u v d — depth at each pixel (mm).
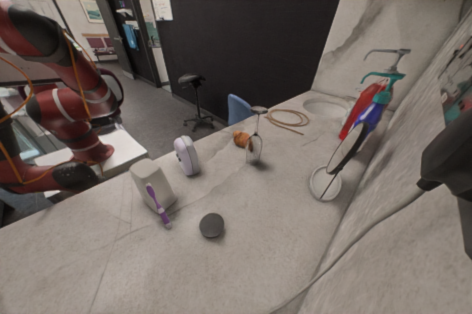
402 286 108
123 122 2729
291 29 1303
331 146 720
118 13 3908
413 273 106
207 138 735
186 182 525
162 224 412
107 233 390
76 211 431
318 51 1237
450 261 88
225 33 1917
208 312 289
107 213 430
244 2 1591
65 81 476
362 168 611
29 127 1495
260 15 1536
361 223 269
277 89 1629
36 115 611
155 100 3561
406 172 225
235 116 1483
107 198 467
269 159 633
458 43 462
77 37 5745
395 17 900
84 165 523
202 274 332
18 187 445
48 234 383
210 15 1958
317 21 1161
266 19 1407
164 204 429
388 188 253
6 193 1550
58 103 611
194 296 305
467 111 89
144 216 427
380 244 169
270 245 382
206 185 518
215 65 2282
